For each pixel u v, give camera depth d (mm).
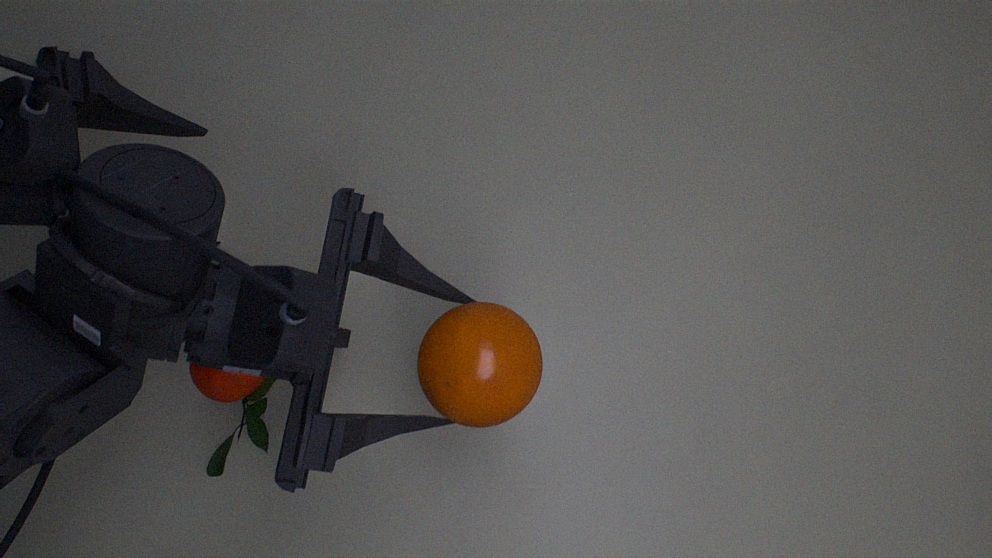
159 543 681
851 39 753
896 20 755
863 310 710
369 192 731
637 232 723
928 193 728
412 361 705
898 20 755
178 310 447
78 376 405
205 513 684
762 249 720
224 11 760
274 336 402
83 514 685
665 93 745
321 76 750
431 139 739
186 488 688
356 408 698
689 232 723
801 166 733
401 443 693
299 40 755
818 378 701
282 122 742
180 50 754
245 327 417
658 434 693
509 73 749
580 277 717
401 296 714
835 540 679
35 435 396
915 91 744
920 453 690
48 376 394
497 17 759
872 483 686
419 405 698
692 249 720
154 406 699
